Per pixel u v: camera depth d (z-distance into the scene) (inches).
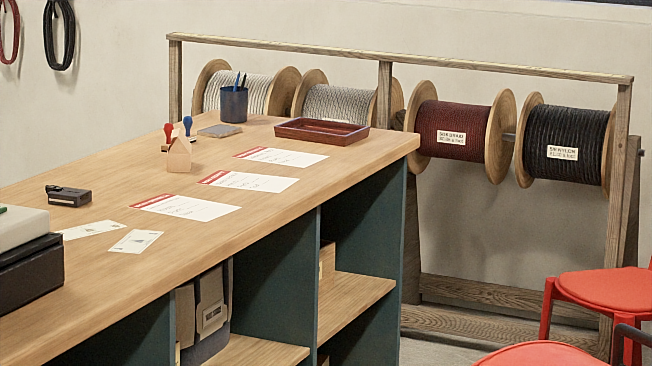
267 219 121.60
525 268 203.66
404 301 203.07
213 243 114.16
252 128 155.34
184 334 128.82
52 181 131.52
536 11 197.09
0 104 234.66
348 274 159.87
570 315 199.79
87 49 225.41
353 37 206.49
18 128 234.27
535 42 195.68
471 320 190.49
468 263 207.07
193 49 217.66
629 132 193.17
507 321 189.84
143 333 111.49
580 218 198.68
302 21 209.21
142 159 140.53
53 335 93.63
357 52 186.59
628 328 115.72
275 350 136.93
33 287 98.76
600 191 196.65
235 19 213.60
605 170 179.50
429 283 207.52
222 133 150.47
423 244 209.31
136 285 103.73
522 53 196.78
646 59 190.05
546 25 194.53
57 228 117.08
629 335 115.53
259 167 138.61
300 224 135.22
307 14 208.63
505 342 189.20
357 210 158.41
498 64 180.35
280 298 137.92
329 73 209.31
